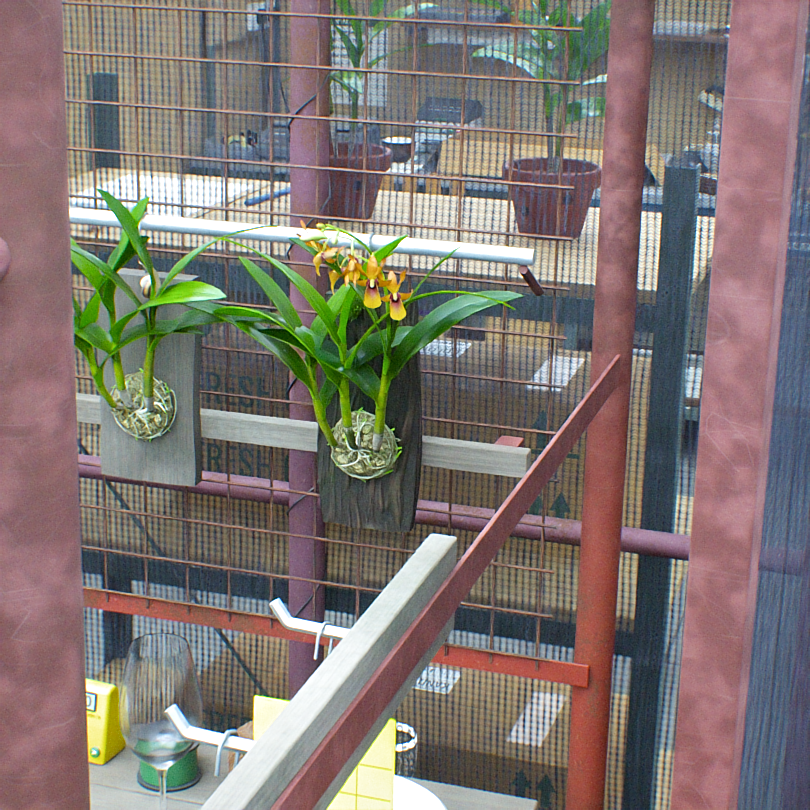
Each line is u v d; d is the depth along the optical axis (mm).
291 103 1911
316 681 1004
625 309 1736
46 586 629
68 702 648
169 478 1830
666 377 1988
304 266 1953
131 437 1830
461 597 1234
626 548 1939
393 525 1770
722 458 831
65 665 643
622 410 1769
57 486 621
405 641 1108
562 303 1927
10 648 631
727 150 791
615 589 1833
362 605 2194
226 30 1766
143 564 2189
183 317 1708
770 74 775
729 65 781
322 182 1931
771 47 772
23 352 600
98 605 2009
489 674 2601
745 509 834
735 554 842
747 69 778
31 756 645
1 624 629
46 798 652
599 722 1870
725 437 828
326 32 1886
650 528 2045
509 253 1655
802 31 782
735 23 775
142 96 2012
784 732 1337
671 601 1986
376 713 1063
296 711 969
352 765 1042
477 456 1740
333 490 1780
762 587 1106
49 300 601
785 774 1383
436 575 1178
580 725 1874
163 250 1850
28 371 603
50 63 581
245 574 2147
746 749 1134
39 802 651
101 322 1804
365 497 1771
